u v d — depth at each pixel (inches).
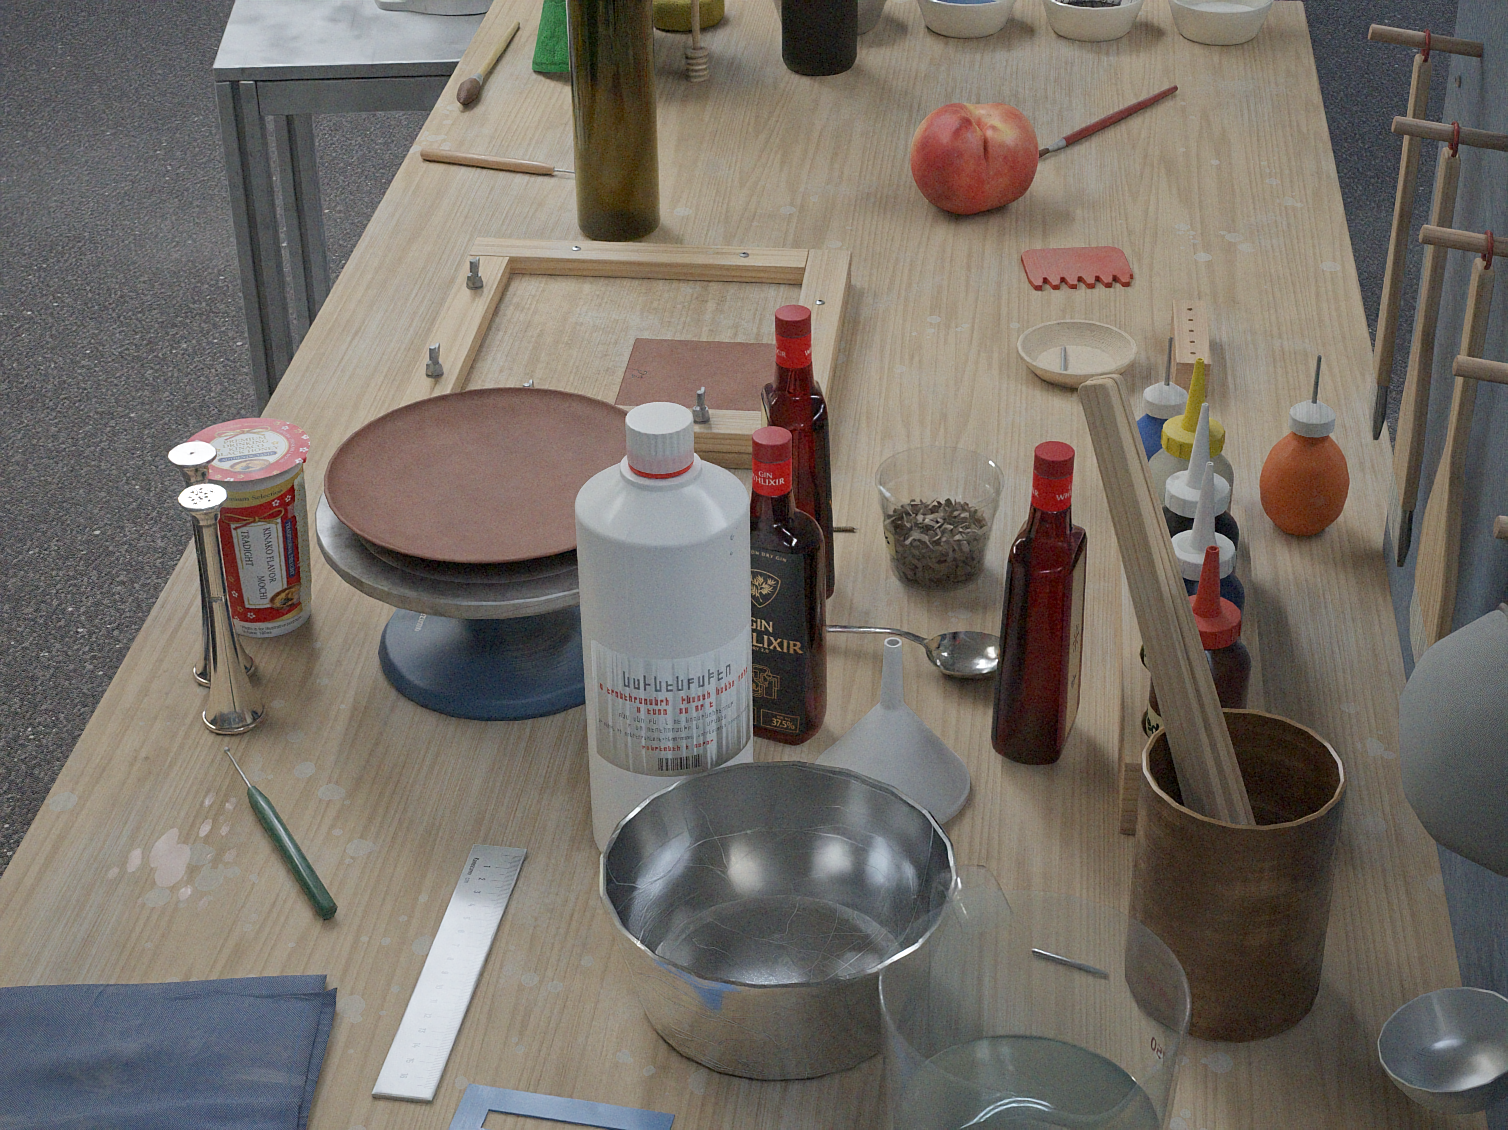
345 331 70.23
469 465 55.86
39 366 141.52
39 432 135.22
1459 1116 44.52
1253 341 69.12
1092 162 79.35
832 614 58.08
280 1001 46.87
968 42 88.10
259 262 104.90
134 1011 46.67
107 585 122.49
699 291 71.01
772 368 66.42
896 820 47.92
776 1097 45.08
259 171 102.51
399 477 55.32
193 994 47.00
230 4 189.68
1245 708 51.06
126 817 52.06
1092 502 62.11
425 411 57.11
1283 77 85.06
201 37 184.00
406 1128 44.55
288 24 103.94
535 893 49.87
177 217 157.95
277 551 56.36
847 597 58.66
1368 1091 45.05
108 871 50.60
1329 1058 45.76
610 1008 47.07
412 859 50.81
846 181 78.35
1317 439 59.47
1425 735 40.79
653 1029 46.59
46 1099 44.83
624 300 70.59
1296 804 46.65
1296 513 59.89
